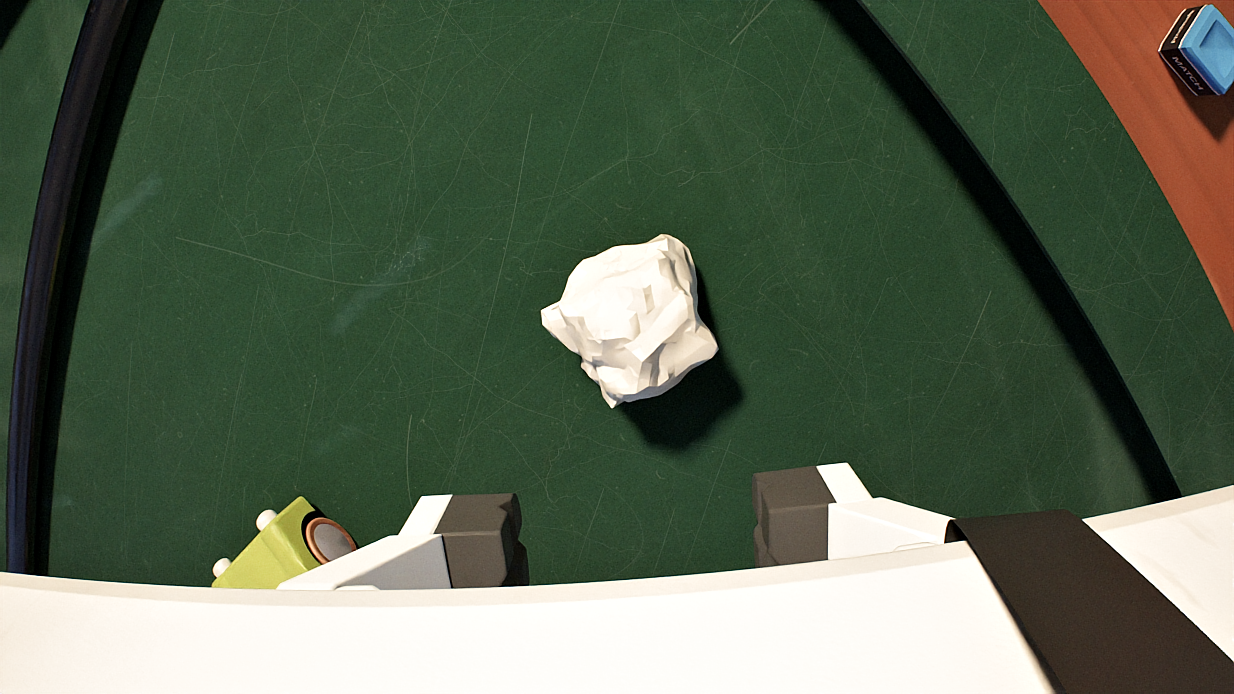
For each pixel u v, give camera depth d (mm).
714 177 304
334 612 71
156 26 318
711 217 308
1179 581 58
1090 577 57
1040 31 234
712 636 63
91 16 293
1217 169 234
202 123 326
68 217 330
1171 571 59
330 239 331
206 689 58
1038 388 305
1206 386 253
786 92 292
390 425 347
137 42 321
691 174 305
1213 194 237
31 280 332
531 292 324
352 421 350
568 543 349
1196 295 246
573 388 331
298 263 335
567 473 341
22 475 369
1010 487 316
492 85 306
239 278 341
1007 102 243
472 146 313
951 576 67
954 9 238
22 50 330
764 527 113
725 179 303
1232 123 229
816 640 61
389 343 338
